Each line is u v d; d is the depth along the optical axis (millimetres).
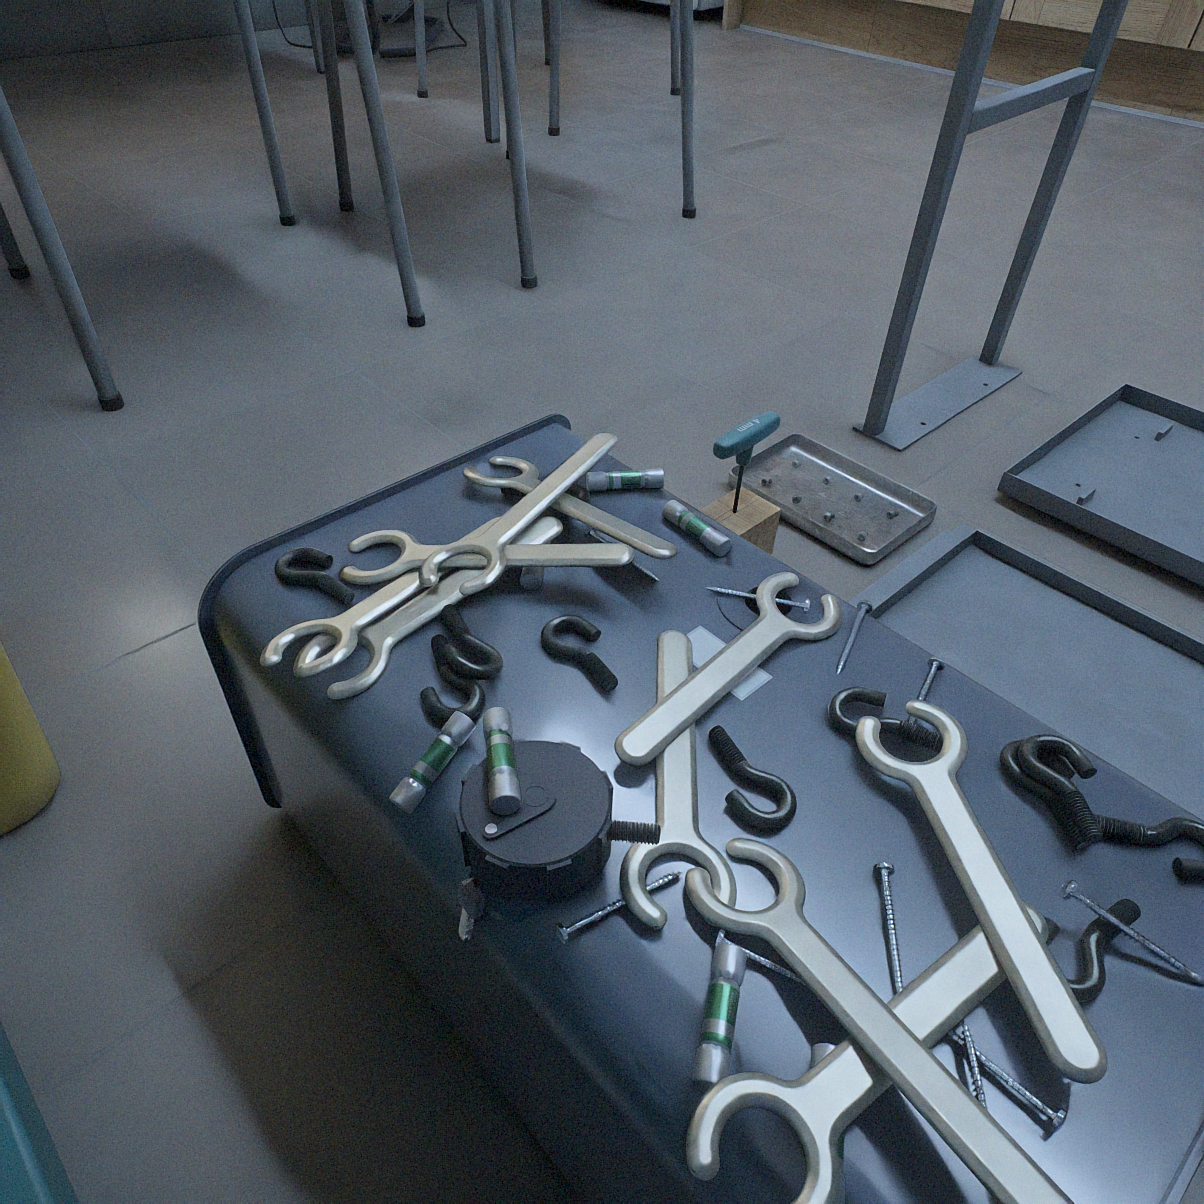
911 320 1030
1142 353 1310
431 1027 589
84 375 1191
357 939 632
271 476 1037
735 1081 328
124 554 929
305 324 1318
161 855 677
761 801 439
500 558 531
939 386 1221
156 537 950
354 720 480
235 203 1659
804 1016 364
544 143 1976
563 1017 386
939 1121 312
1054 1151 332
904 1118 338
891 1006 353
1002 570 907
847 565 945
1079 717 767
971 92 874
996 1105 342
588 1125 421
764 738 467
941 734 452
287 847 683
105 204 1632
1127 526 983
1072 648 828
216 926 637
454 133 2009
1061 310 1411
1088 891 408
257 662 531
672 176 1839
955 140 899
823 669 505
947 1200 320
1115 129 2126
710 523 601
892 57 2575
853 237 1618
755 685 494
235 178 1755
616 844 419
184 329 1294
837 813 435
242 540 950
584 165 1875
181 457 1060
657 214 1681
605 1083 374
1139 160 1959
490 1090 563
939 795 423
